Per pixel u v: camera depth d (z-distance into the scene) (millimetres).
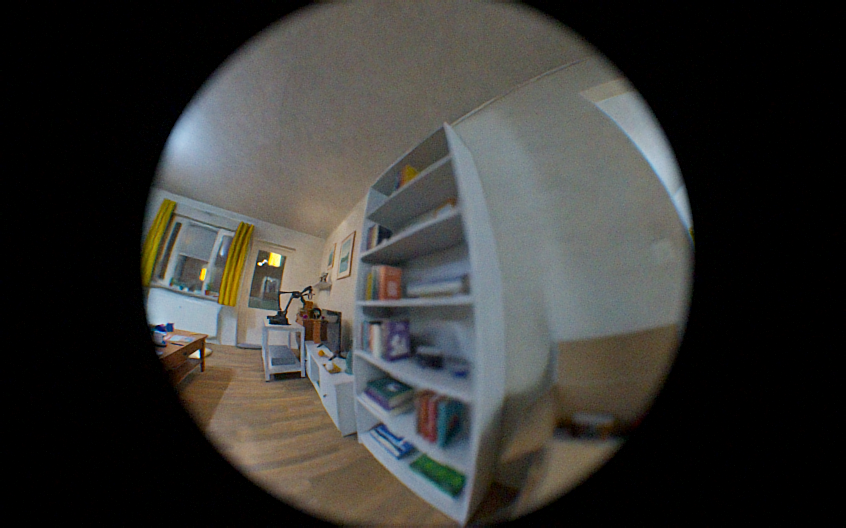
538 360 462
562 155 515
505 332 578
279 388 1010
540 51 399
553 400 280
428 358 596
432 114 1046
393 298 851
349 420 739
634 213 284
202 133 545
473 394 360
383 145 1347
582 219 446
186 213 1150
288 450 398
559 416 298
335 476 338
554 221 534
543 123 583
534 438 195
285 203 2015
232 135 763
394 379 849
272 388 963
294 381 1241
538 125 606
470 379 464
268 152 1124
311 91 717
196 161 751
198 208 1276
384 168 1645
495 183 772
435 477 340
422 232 695
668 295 160
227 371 859
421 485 318
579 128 438
